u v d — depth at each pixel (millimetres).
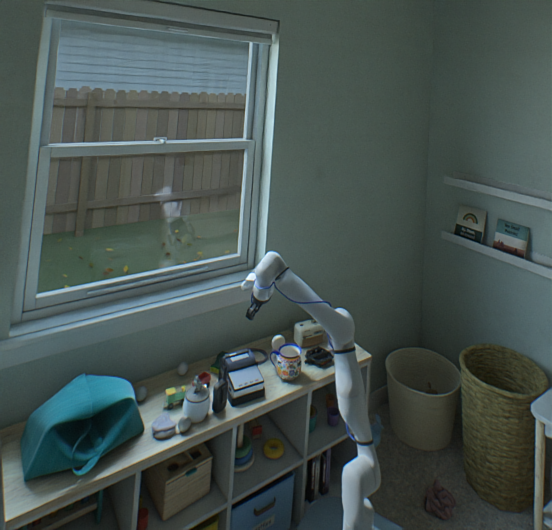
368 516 1335
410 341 2702
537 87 2322
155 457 1392
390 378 2344
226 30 2040
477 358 2267
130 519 1363
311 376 1805
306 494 1852
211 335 1921
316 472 1857
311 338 2011
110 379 1513
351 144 2437
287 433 1842
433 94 2846
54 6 1623
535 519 1716
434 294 2706
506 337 2332
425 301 2753
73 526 1432
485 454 1968
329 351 1941
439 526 1838
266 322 2089
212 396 1658
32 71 1540
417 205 2764
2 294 1477
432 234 2756
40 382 1537
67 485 1268
